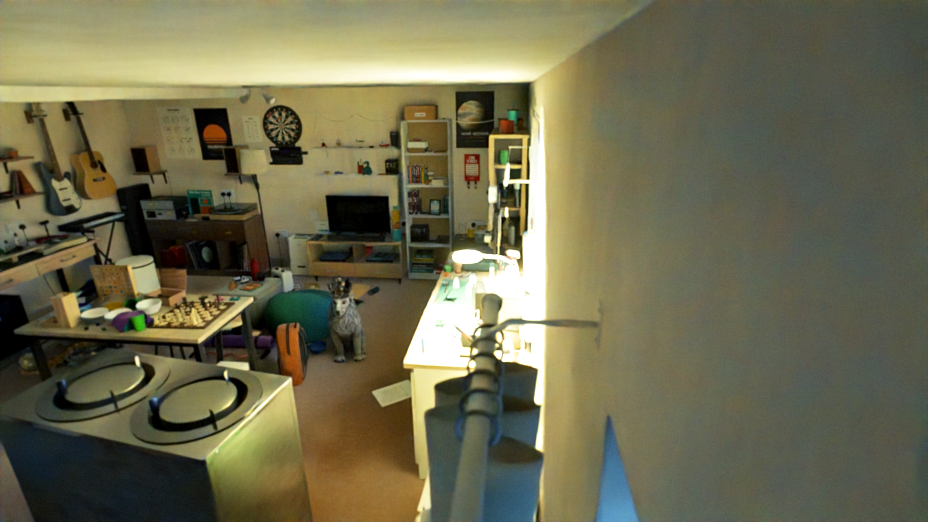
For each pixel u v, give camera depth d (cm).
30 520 245.7
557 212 123.9
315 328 406.7
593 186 68.0
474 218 553.0
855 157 15.7
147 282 453.0
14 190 437.7
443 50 88.5
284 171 561.1
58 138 478.5
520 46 83.0
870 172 15.0
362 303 493.4
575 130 90.5
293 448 199.3
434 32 62.1
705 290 27.5
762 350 21.1
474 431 45.3
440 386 63.0
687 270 30.5
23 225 440.3
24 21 48.5
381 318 461.1
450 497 57.1
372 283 546.7
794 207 19.0
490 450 53.5
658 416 35.6
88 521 182.3
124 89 367.5
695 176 29.5
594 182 67.2
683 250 31.3
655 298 37.1
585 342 71.4
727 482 24.1
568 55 103.4
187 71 148.5
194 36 62.6
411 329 438.8
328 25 54.4
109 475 168.0
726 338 24.7
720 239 25.7
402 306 486.5
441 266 554.4
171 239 563.4
